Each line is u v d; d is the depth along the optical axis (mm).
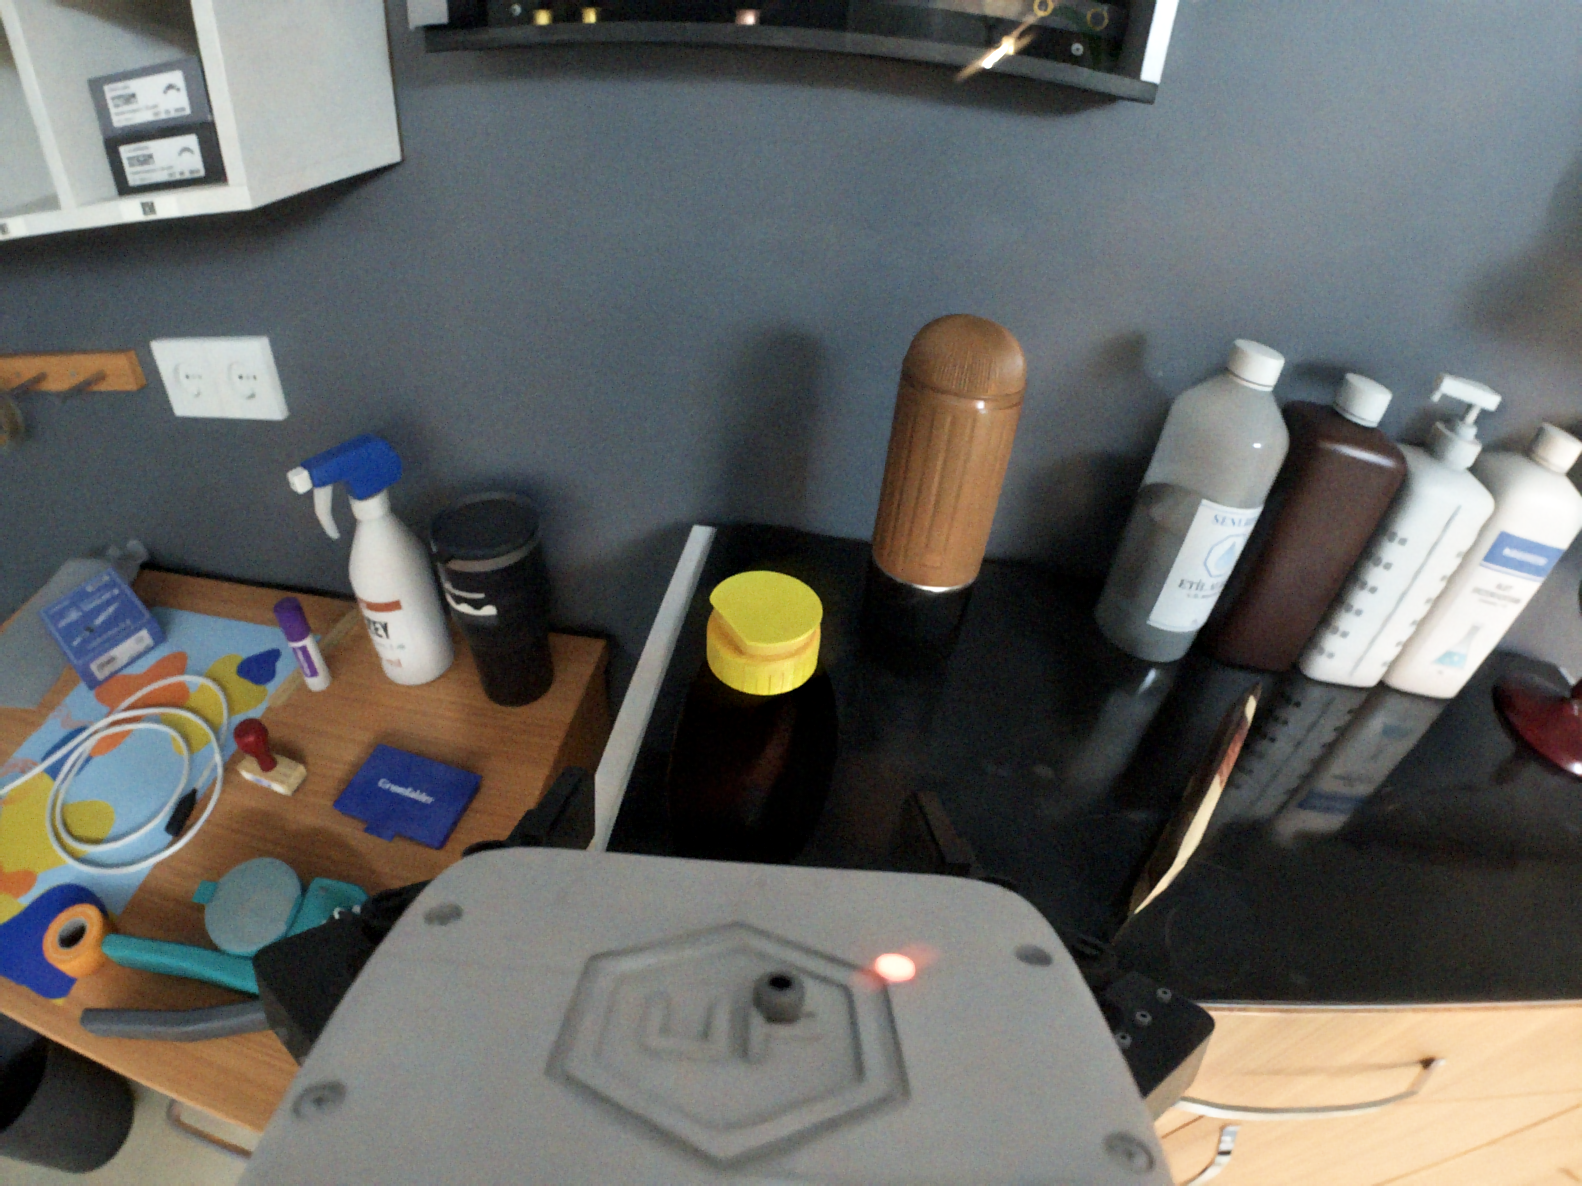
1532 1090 426
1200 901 378
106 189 358
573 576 714
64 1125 766
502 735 631
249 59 303
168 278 538
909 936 99
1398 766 462
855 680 494
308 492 685
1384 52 334
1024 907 109
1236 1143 517
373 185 480
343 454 518
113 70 333
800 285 507
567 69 421
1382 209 396
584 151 458
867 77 408
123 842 495
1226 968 347
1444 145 358
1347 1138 510
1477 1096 432
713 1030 77
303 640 610
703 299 522
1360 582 469
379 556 576
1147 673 520
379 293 540
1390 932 360
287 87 337
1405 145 366
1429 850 405
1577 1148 585
